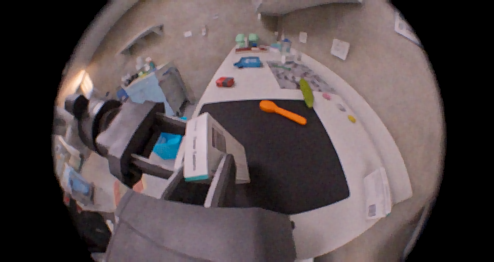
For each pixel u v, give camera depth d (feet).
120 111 0.264
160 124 0.398
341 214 0.443
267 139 0.807
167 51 3.744
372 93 0.689
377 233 0.351
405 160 0.299
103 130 0.183
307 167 0.659
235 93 1.218
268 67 1.783
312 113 0.971
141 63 3.616
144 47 3.011
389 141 0.503
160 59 3.980
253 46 3.354
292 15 1.827
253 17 2.999
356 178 0.562
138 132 0.279
